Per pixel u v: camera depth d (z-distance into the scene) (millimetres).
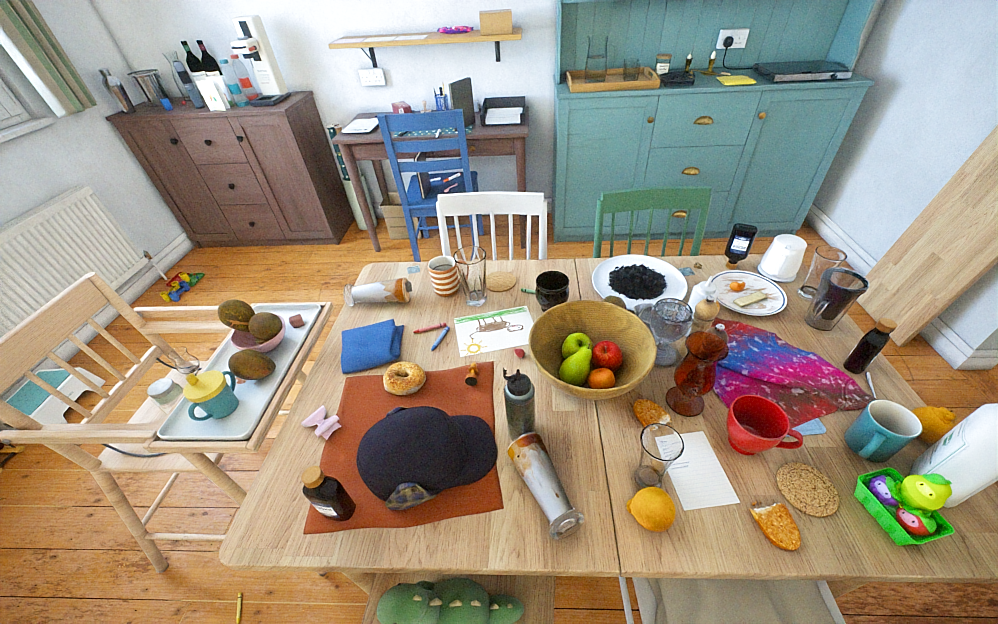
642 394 923
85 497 1585
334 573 1351
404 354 1048
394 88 2549
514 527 724
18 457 1730
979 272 1661
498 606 835
